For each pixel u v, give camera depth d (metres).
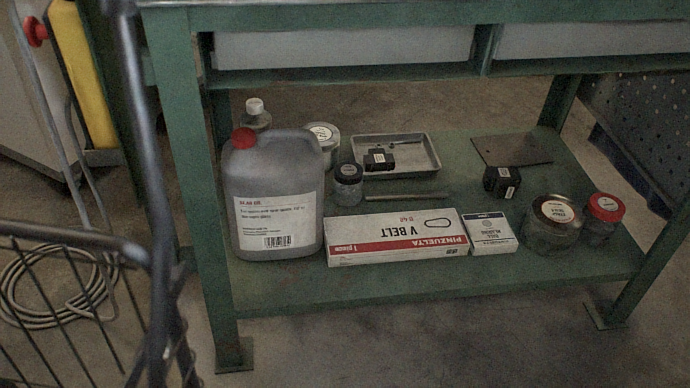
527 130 1.500
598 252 1.179
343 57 0.775
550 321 1.279
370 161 1.322
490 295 1.326
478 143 1.436
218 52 0.741
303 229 1.068
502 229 1.177
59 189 1.470
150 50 0.638
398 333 1.235
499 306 1.303
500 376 1.170
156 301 0.401
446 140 1.449
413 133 1.419
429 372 1.168
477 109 1.920
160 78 0.664
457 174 1.348
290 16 0.640
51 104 1.289
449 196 1.288
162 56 0.645
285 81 0.774
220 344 1.085
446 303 1.302
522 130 1.499
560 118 1.481
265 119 1.222
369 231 1.145
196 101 0.694
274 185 0.974
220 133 1.379
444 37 0.778
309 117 1.837
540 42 0.808
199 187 0.794
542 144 1.456
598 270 1.142
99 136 0.791
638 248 1.193
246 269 1.100
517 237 1.200
